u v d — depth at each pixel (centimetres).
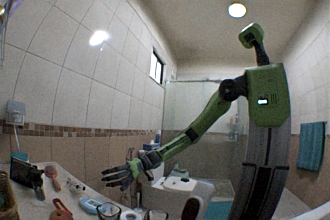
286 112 27.2
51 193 23.7
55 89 51.6
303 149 96.4
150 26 154.2
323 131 59.1
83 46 65.2
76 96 66.0
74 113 65.2
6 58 20.4
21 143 31.7
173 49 259.5
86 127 75.1
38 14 28.4
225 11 127.8
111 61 93.3
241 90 41.9
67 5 43.1
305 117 107.2
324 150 52.0
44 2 27.8
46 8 31.1
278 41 139.8
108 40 86.0
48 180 29.9
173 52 266.3
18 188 15.3
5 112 24.0
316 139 69.7
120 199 103.4
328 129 50.2
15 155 23.8
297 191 84.2
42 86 43.6
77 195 29.1
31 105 38.3
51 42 43.1
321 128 62.5
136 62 128.8
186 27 183.4
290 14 70.5
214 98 53.5
